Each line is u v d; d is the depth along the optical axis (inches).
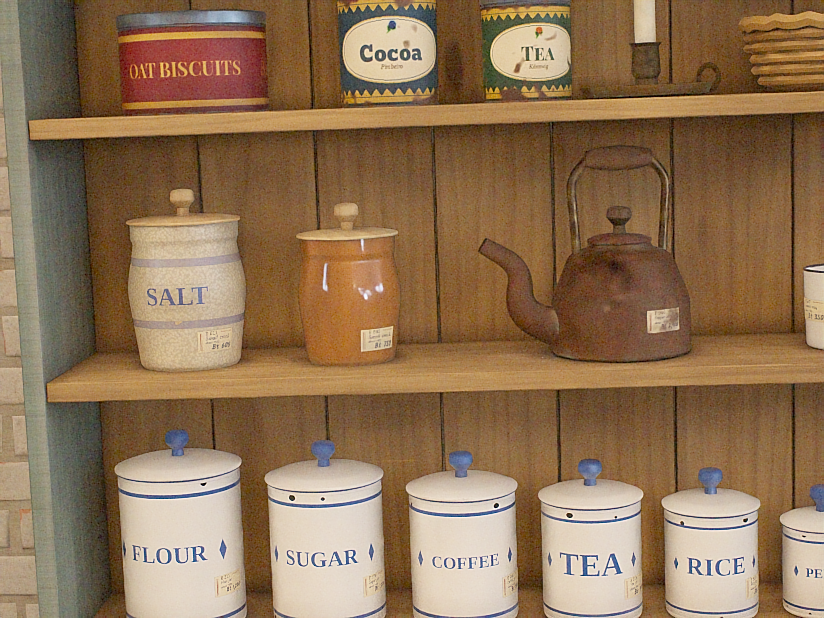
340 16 62.03
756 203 66.78
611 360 61.39
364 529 64.00
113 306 68.85
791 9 65.98
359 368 62.32
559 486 65.19
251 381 61.06
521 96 61.15
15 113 59.95
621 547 63.40
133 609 64.86
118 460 69.80
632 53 62.29
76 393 61.49
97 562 68.63
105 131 60.02
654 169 63.14
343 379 60.86
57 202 63.97
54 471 62.44
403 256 67.88
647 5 61.71
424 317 68.19
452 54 66.59
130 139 67.80
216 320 62.96
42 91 62.29
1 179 69.07
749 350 63.22
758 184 66.66
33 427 61.61
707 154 66.60
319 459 65.13
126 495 64.20
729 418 68.10
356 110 59.41
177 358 62.94
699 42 65.98
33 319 61.01
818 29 59.07
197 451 66.53
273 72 67.09
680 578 63.94
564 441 68.62
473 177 67.25
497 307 67.97
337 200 67.70
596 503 62.97
